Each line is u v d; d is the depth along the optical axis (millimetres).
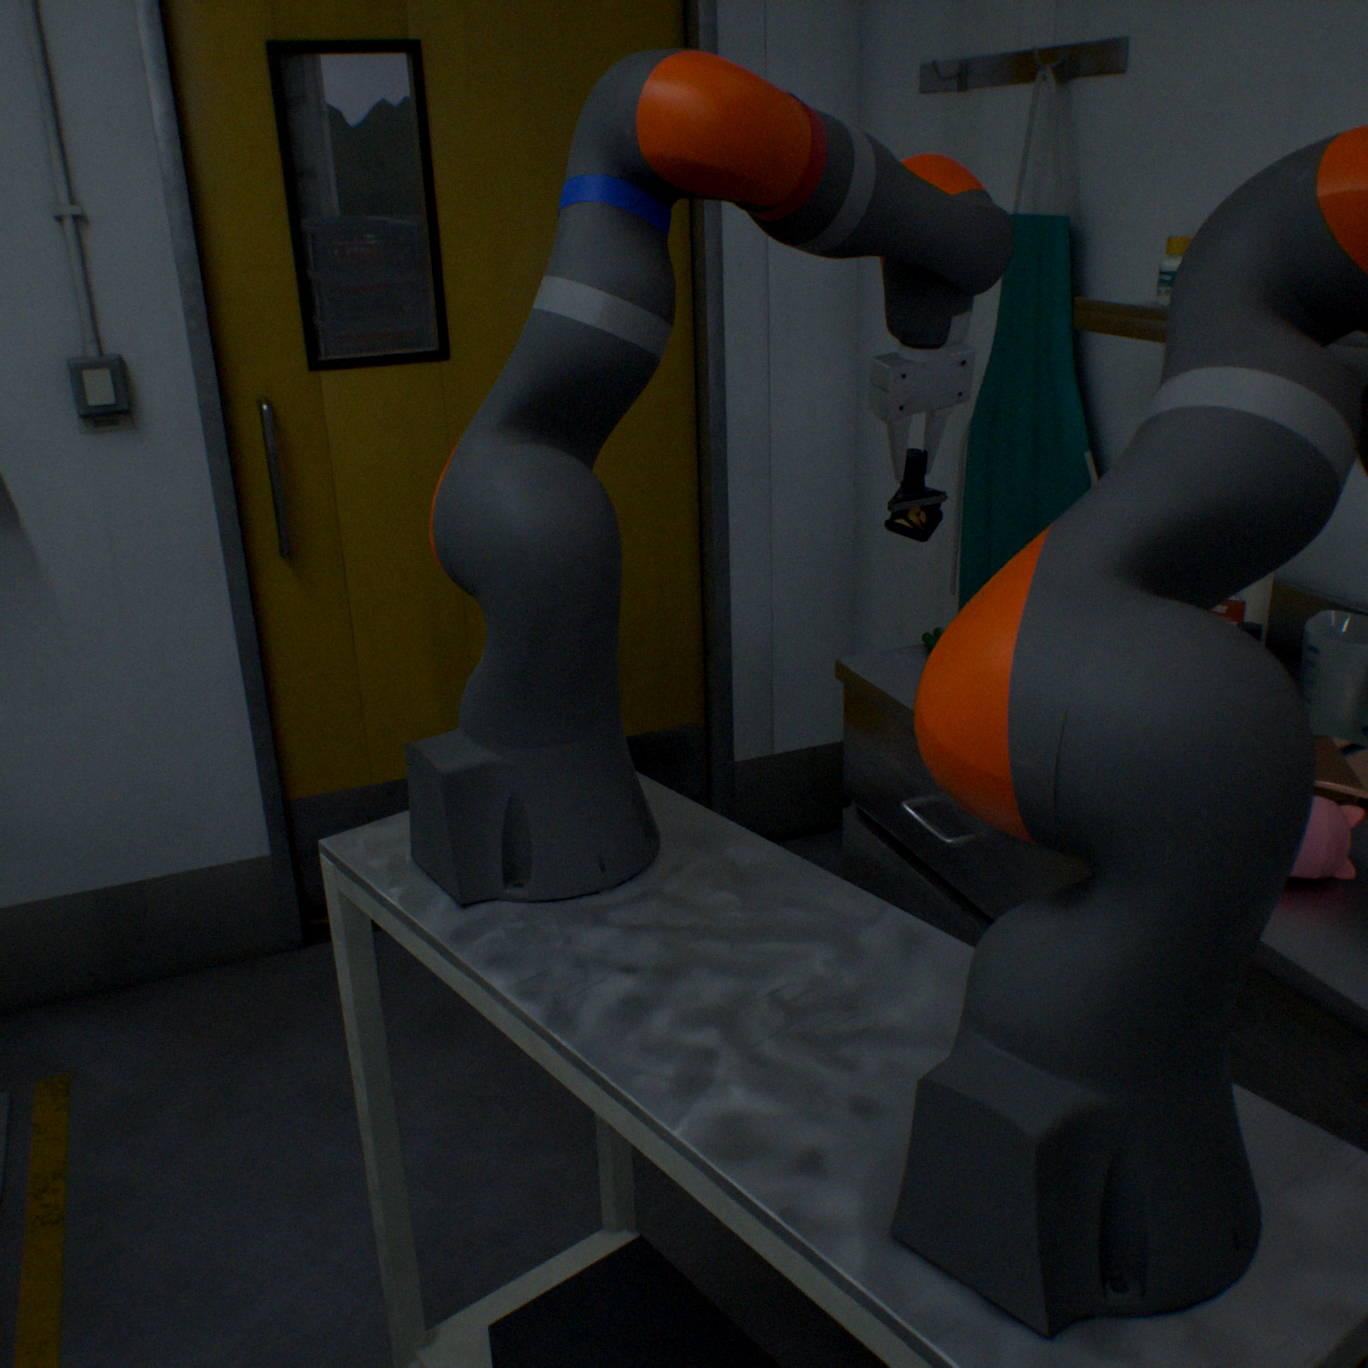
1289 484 853
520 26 2613
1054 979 858
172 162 2415
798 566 3147
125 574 2615
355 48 2518
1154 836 781
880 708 1900
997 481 2490
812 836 3400
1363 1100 1199
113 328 2470
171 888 2847
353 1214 2233
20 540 2528
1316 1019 1236
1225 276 968
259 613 2794
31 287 2402
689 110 1237
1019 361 2376
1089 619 814
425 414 2786
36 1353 1992
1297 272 947
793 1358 1936
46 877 2747
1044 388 2325
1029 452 2402
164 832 2806
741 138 1247
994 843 1701
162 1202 2276
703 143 1244
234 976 2905
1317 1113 1255
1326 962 1232
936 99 2578
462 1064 2594
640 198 1333
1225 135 1933
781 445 3032
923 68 2590
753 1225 998
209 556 2661
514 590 1286
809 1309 2017
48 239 2387
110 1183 2323
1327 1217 949
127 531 2591
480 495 1293
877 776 1968
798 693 3260
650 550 3067
